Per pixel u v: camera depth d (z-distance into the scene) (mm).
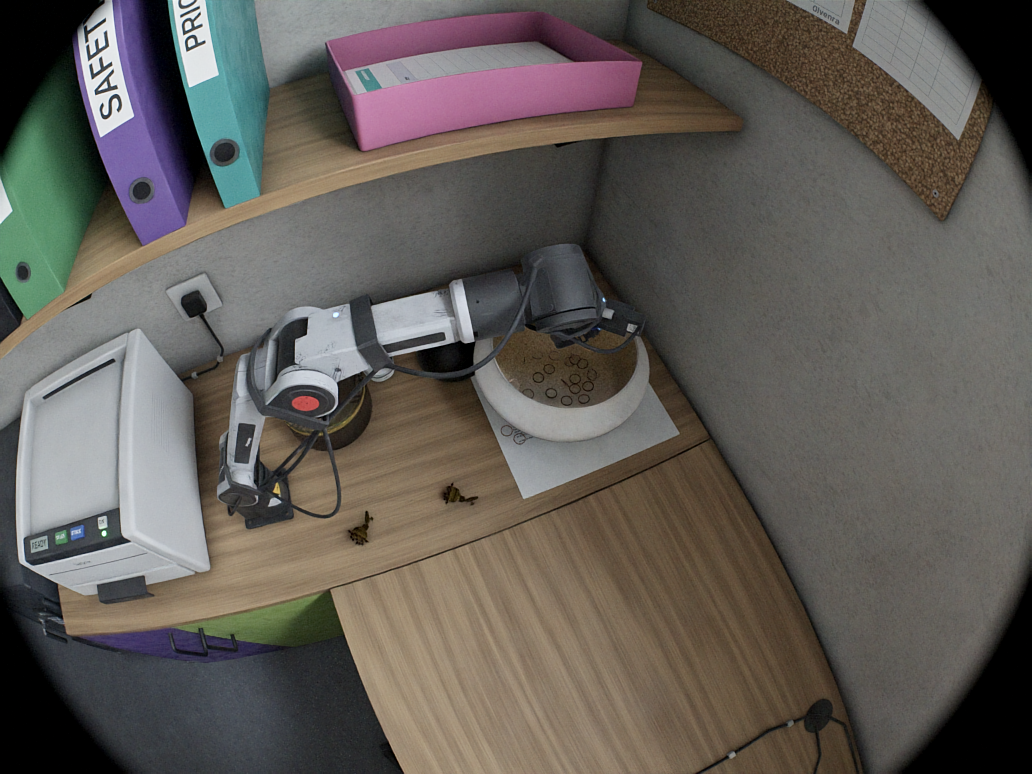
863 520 486
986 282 247
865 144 331
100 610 518
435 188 763
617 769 488
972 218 241
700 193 632
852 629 510
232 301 756
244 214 351
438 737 513
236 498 560
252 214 355
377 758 983
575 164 835
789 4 315
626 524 703
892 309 385
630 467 756
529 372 830
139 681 945
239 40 289
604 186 875
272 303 807
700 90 518
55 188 255
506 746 511
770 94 431
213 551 630
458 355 787
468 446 765
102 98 186
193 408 758
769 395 631
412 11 485
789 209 486
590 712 543
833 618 556
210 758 853
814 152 413
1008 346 232
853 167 370
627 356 795
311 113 432
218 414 766
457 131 402
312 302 852
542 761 498
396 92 343
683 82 528
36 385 514
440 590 637
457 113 387
